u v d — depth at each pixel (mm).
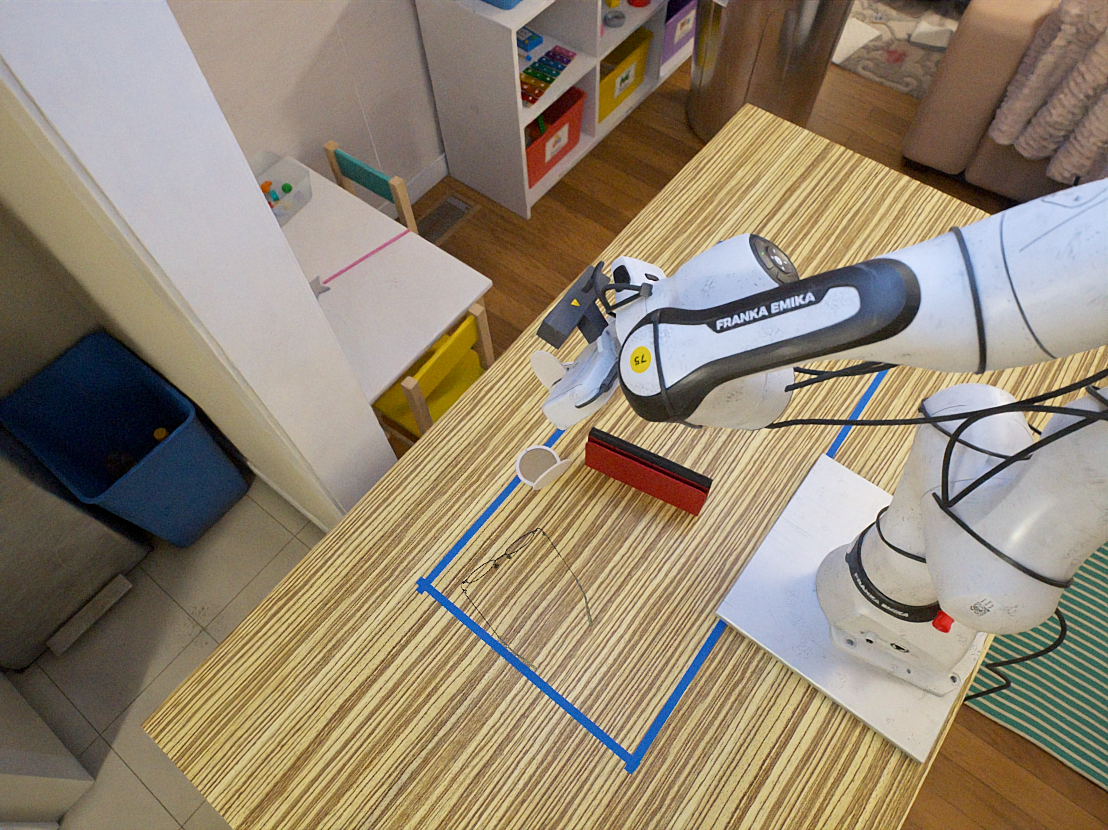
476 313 1669
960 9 3009
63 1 540
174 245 726
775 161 1475
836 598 982
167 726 979
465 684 996
